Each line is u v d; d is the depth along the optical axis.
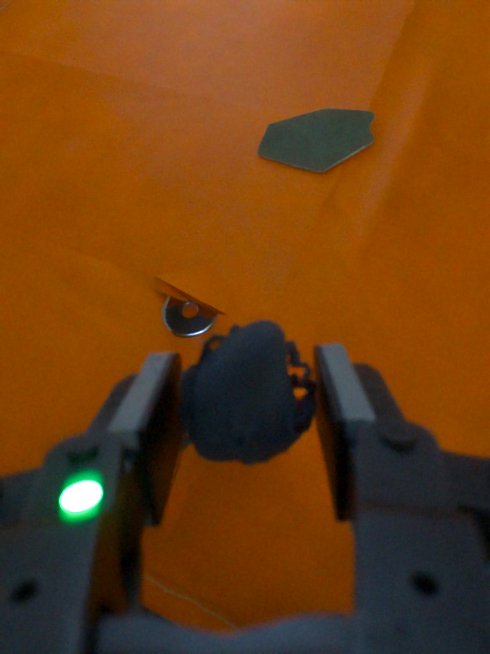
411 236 0.249
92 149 0.304
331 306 0.237
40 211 0.286
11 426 0.230
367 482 0.061
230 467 0.209
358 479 0.062
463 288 0.233
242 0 0.353
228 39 0.335
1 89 0.341
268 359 0.092
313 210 0.264
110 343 0.243
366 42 0.317
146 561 0.197
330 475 0.091
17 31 0.369
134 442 0.081
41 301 0.259
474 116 0.279
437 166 0.267
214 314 0.239
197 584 0.191
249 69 0.319
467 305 0.229
